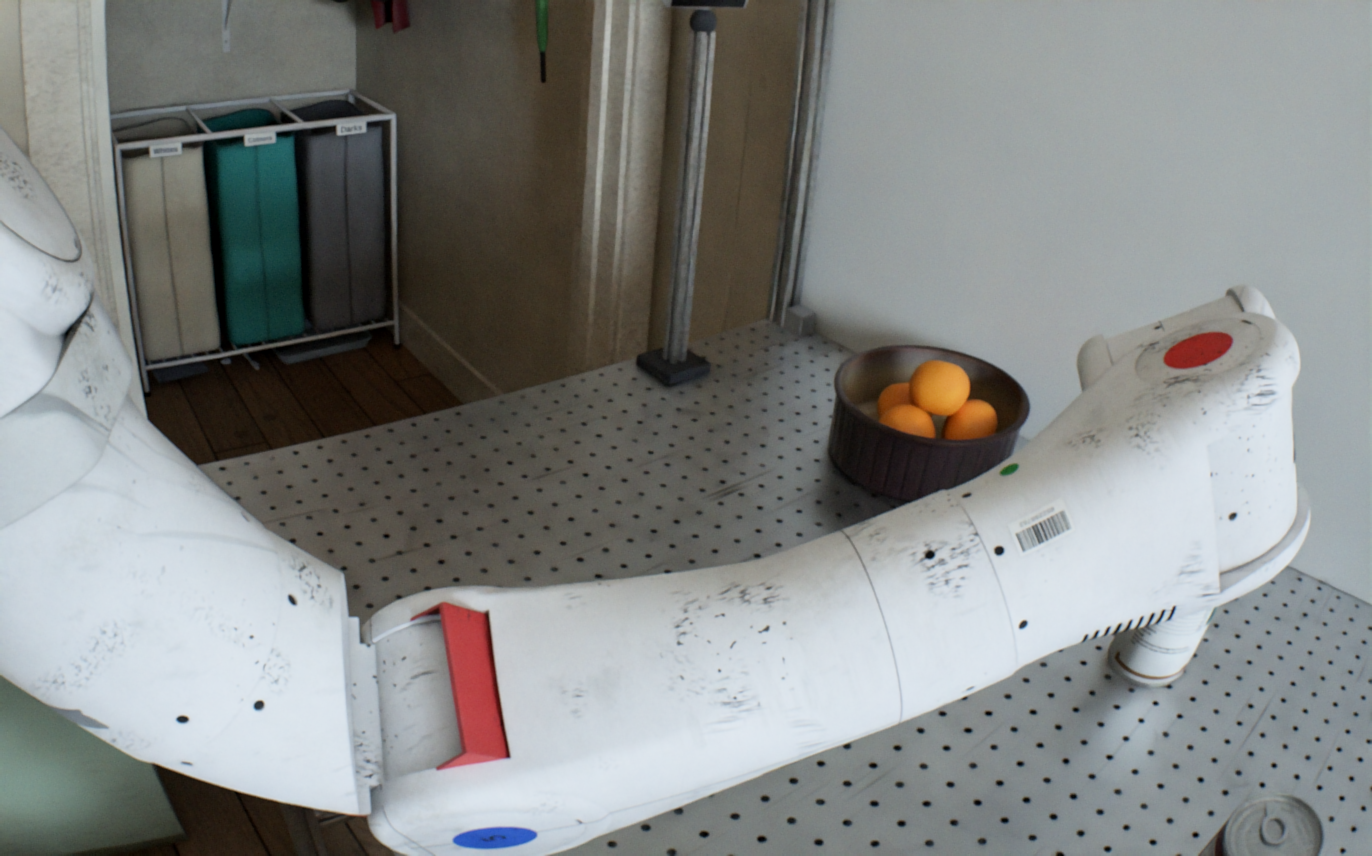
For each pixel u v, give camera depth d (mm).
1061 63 866
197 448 2076
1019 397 880
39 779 823
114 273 1285
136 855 974
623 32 1557
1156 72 780
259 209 2363
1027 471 306
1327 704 479
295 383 2425
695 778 272
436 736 273
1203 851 327
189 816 1079
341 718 239
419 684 292
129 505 203
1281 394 268
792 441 937
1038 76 890
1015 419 878
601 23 1583
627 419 970
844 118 1111
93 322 209
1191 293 765
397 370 2546
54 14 1031
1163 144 781
